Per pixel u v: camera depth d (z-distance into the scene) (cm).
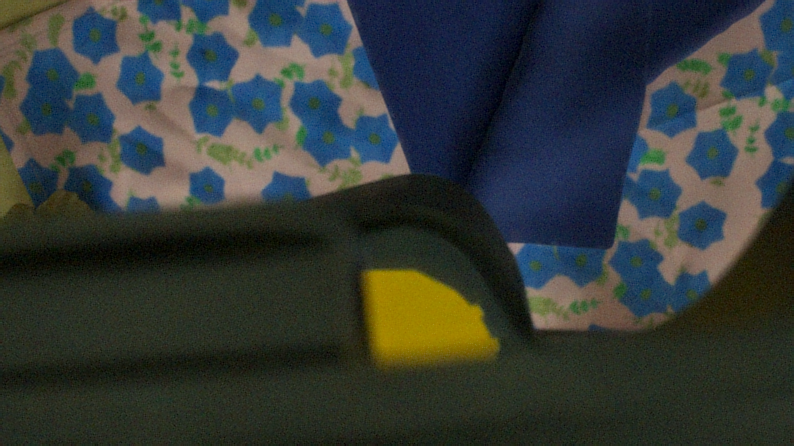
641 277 28.3
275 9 26.6
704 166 27.1
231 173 28.2
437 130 27.2
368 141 27.6
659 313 28.6
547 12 25.1
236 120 27.7
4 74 27.9
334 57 26.9
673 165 27.1
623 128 26.2
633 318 28.7
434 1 26.1
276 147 27.9
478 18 26.1
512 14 26.0
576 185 27.3
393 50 26.6
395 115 27.2
